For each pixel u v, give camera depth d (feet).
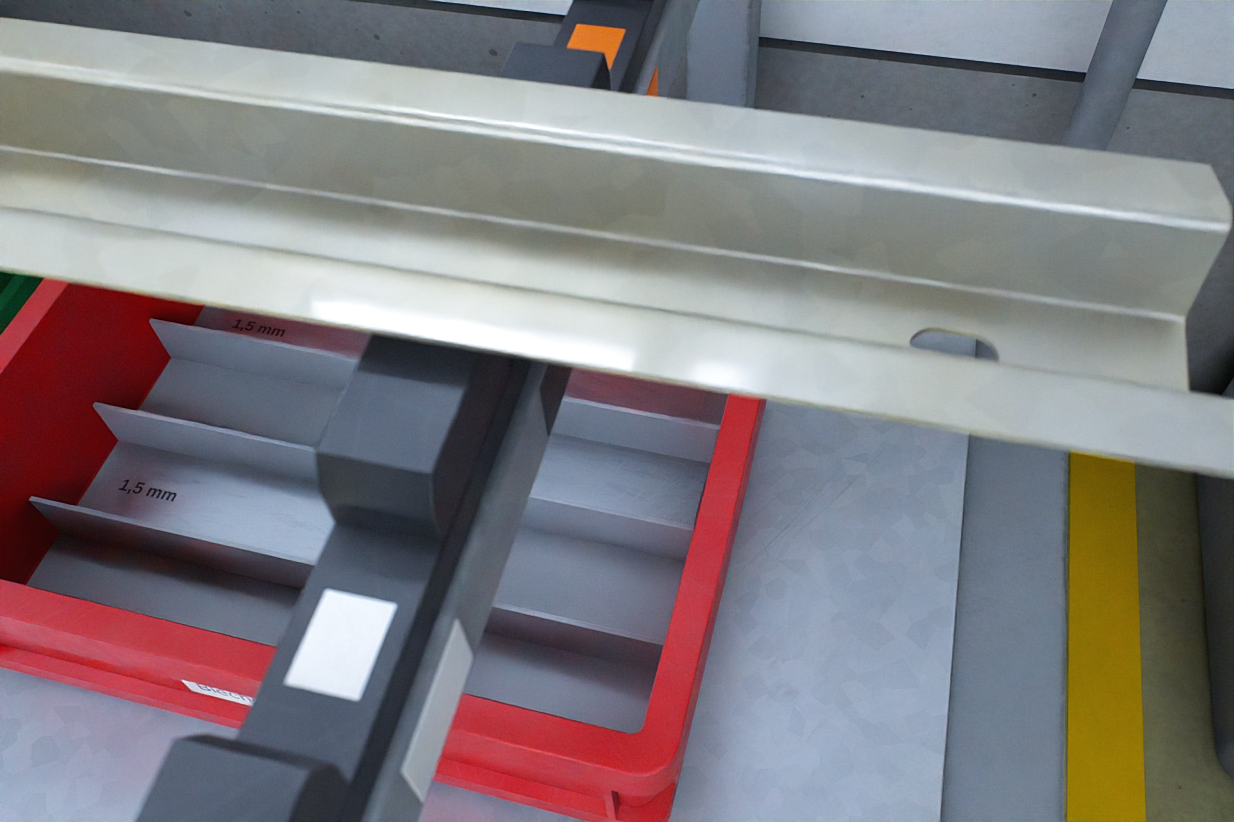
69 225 0.947
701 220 1.020
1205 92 2.271
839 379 0.813
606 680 1.818
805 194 0.969
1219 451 0.762
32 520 1.973
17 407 1.884
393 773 0.823
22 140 1.165
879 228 0.977
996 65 2.352
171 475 2.093
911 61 2.372
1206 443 0.767
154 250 0.925
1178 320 0.970
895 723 1.814
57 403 1.980
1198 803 2.364
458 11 2.553
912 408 0.795
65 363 1.981
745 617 1.937
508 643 1.864
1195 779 2.394
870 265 1.011
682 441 2.026
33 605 1.571
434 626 0.887
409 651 0.836
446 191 1.071
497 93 1.029
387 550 0.875
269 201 1.113
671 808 1.704
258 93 1.046
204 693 1.773
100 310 2.047
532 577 1.936
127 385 2.166
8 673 1.934
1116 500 2.812
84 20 2.858
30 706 1.896
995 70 2.342
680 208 1.016
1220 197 0.908
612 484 2.038
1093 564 2.708
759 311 0.998
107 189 1.134
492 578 0.997
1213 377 2.913
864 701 1.838
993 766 1.785
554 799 1.679
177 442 2.091
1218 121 2.302
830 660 1.883
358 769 0.773
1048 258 0.957
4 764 1.837
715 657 1.896
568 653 1.849
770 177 0.965
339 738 0.785
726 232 1.024
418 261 1.054
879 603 1.942
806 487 2.091
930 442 2.139
